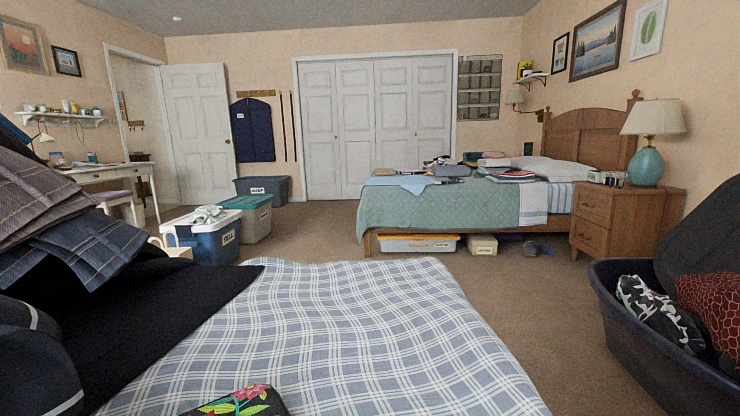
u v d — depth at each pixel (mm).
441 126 4735
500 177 2500
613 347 1384
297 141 4882
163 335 367
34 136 2970
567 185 2438
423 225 2538
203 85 4633
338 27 4486
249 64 4680
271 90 4722
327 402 276
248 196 3407
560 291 1991
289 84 4703
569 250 2664
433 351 336
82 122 3414
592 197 2151
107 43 3731
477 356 323
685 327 993
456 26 4380
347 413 265
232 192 4963
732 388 739
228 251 2543
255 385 268
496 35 4370
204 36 4637
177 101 4691
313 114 4821
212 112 4706
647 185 1976
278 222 3862
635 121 1920
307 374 310
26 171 348
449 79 4579
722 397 810
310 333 375
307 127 4872
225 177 4916
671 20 2032
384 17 4184
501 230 2530
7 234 289
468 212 2492
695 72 1877
